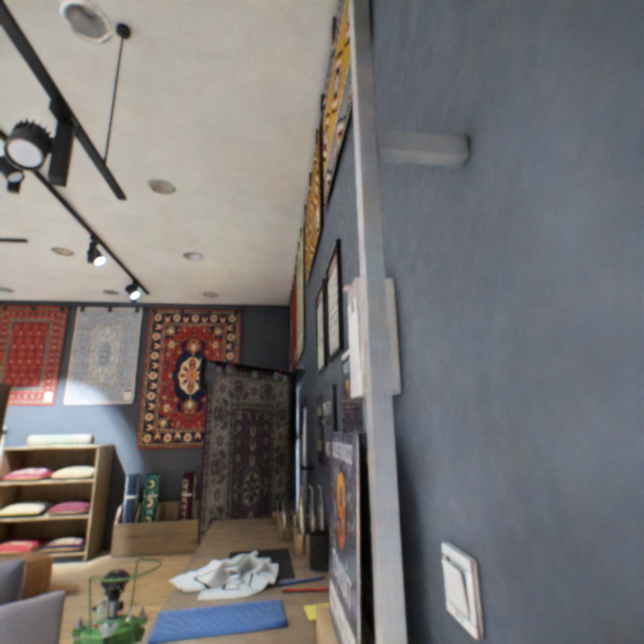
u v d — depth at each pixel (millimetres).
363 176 487
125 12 1643
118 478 4830
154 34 1737
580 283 329
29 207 3056
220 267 4269
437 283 614
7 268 4185
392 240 850
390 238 865
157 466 4920
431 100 649
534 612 379
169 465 4941
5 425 4811
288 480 2873
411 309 727
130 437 4962
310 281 2695
